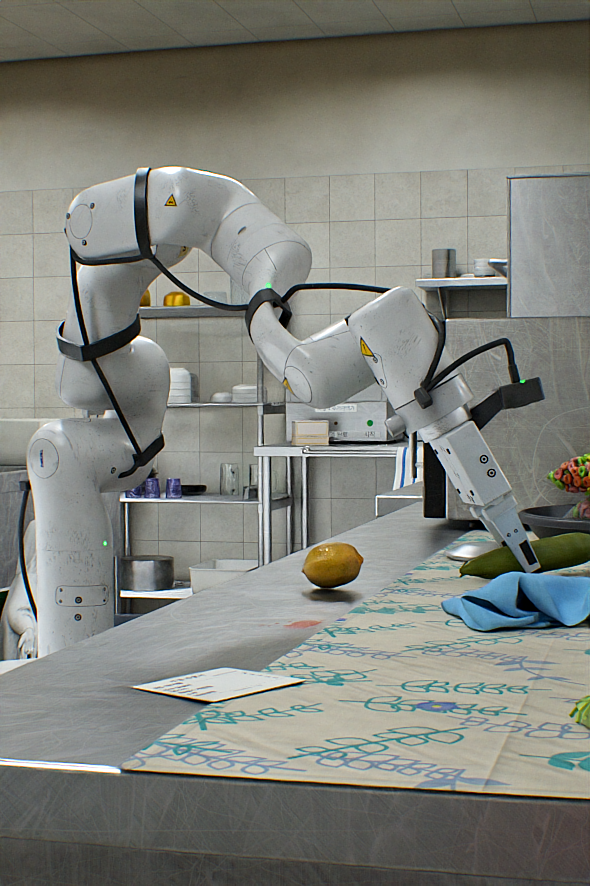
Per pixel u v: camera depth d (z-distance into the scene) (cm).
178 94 627.8
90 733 75.9
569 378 190.1
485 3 557.8
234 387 601.0
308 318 616.0
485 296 596.2
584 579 120.4
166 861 68.5
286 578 141.8
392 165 604.4
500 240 593.8
